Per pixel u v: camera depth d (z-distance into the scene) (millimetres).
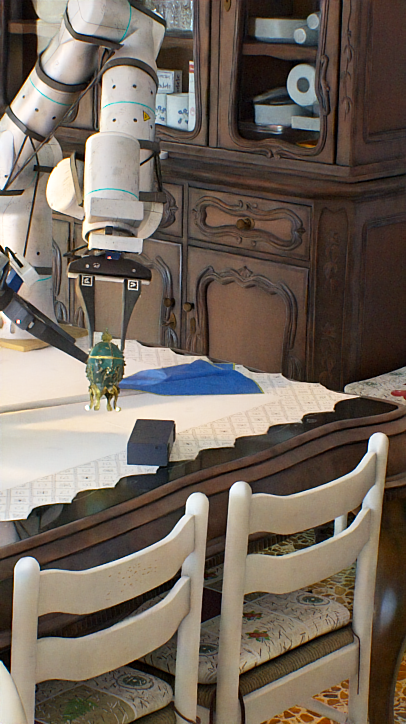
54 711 2634
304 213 4504
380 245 4626
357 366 4629
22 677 2394
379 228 4607
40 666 2418
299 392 3287
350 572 4526
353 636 3049
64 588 2401
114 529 2620
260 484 2911
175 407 3175
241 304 4723
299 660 2944
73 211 3100
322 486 2802
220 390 3287
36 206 3545
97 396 2923
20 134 3412
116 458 2877
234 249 4696
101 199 2972
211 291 4789
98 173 3017
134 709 2674
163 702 2724
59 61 3324
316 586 4428
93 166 3028
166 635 2598
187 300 4843
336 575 4504
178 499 2751
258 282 4646
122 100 3208
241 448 2947
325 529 4716
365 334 4652
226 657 2757
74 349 2866
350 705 3087
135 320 5010
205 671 2806
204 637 2921
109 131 3043
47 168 3530
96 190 3007
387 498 3148
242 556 2709
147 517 2678
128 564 2474
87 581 2424
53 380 3337
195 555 2643
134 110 3203
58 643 2425
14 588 2365
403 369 4634
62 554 2527
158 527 2717
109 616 2606
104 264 2986
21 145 3424
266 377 3382
